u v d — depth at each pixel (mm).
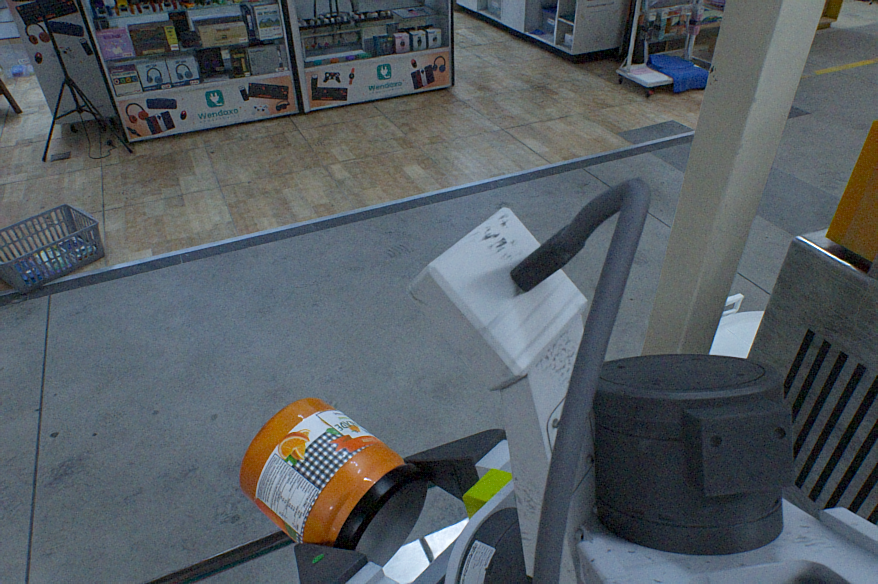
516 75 4660
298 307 2442
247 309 2438
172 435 1935
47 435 1944
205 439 1920
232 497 1751
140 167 3493
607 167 3386
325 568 253
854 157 3430
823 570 158
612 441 180
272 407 2021
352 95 4155
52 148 3727
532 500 186
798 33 368
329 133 3835
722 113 406
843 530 171
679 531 168
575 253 149
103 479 1807
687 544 168
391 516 302
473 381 2099
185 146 3716
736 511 166
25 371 2178
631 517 177
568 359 169
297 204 3115
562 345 165
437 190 3202
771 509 171
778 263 2625
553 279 167
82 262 2689
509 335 152
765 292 2465
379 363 2178
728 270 475
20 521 1701
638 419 170
